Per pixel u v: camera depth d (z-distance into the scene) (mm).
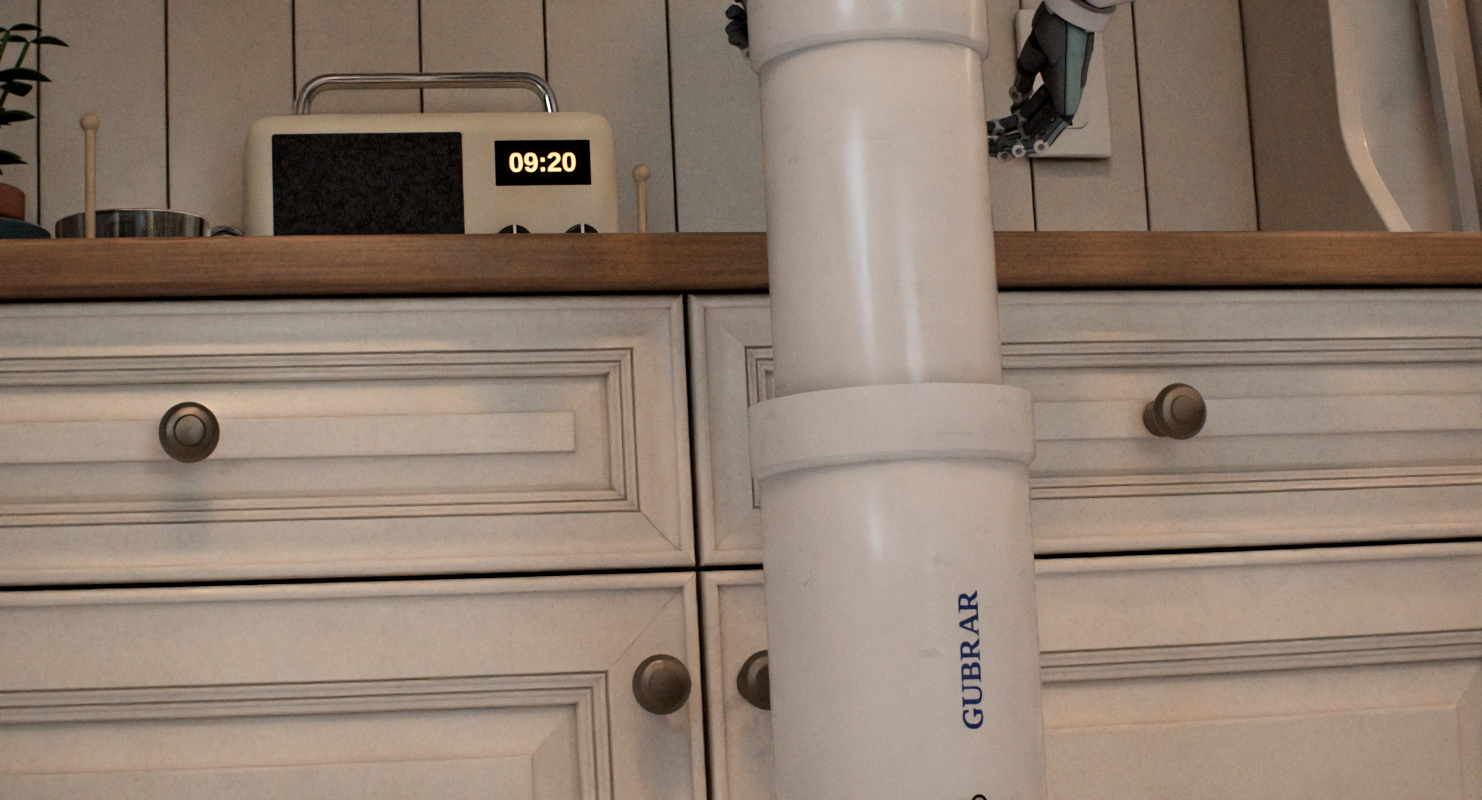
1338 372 1766
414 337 1619
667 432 1649
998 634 1314
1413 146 2292
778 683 1337
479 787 1592
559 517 1623
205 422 1545
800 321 1345
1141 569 1706
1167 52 2233
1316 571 1736
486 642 1606
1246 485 1731
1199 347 1735
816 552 1316
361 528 1596
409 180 1954
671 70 2133
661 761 1623
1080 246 1697
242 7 2058
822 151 1343
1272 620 1723
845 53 1344
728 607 1643
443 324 1626
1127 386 1727
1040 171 2193
